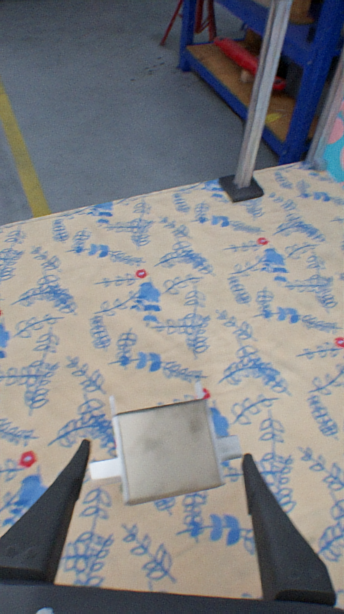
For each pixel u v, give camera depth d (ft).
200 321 1.875
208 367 1.735
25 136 7.301
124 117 7.893
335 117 2.448
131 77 8.919
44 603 0.462
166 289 1.975
